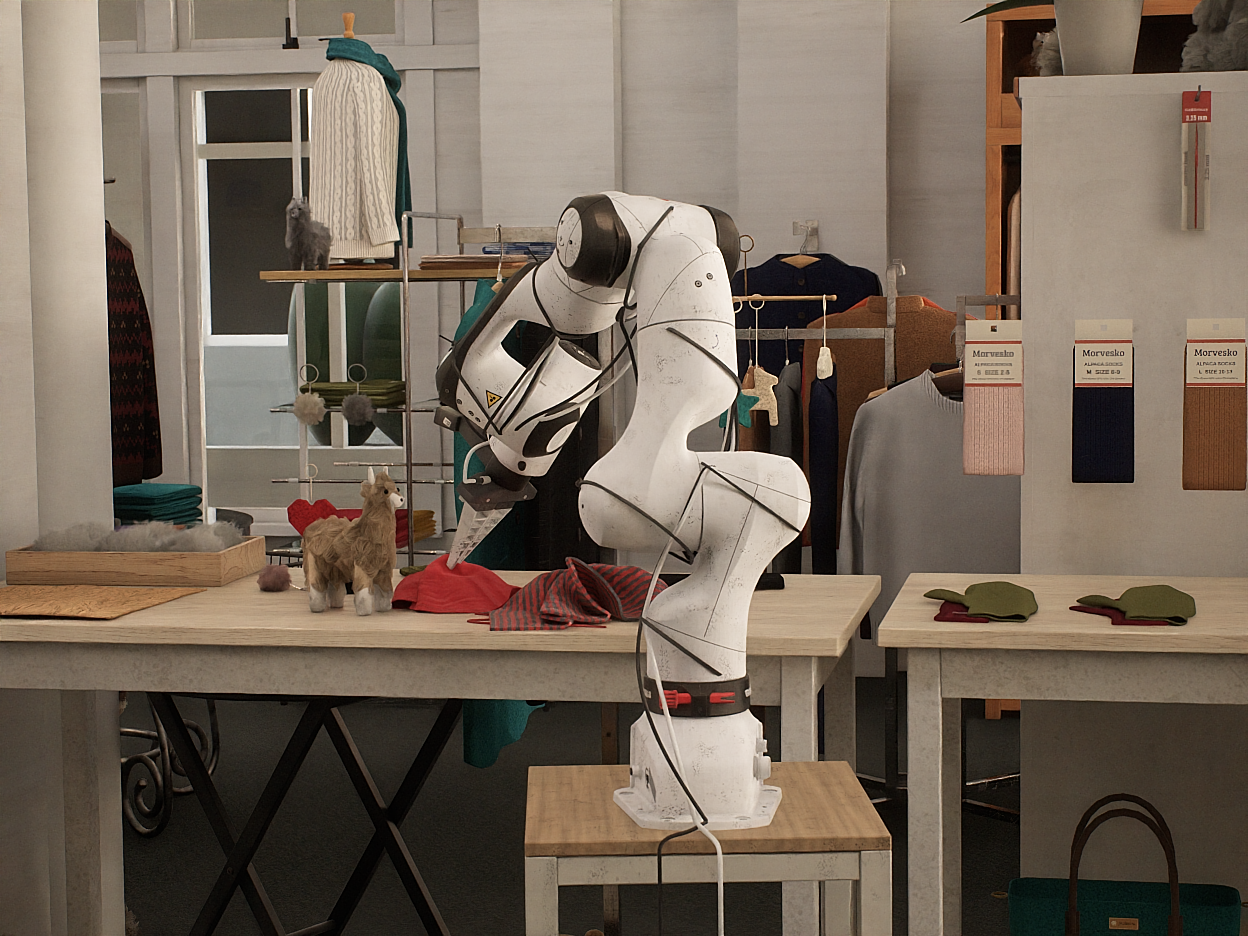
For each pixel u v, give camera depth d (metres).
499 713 3.919
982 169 7.883
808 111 7.845
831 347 6.326
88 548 3.623
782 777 2.817
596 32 7.946
